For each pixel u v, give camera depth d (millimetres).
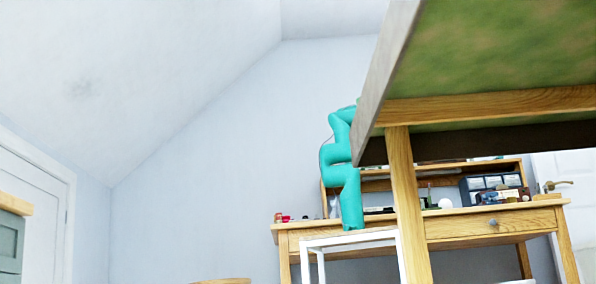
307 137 3244
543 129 1603
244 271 2969
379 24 3382
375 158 1557
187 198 3096
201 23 2551
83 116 2353
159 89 2698
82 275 2562
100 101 2372
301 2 3058
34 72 1910
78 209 2582
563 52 1138
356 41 3476
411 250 1384
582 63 1204
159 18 2264
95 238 2780
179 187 3117
